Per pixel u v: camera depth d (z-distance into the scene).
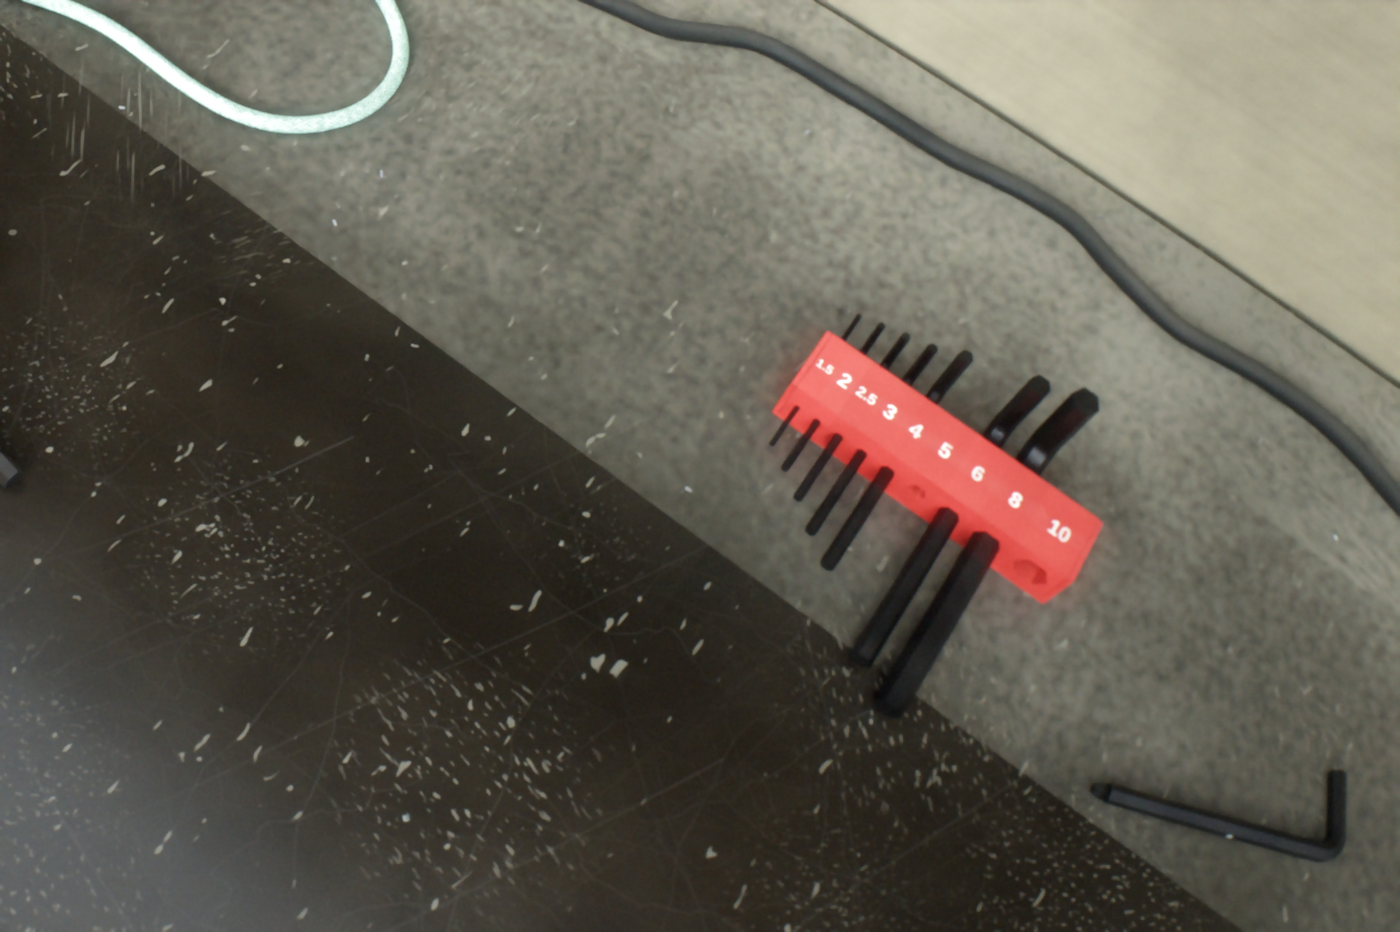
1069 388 0.433
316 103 0.485
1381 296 0.432
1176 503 0.409
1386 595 0.390
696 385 0.428
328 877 0.338
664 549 0.395
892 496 0.407
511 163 0.474
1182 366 0.440
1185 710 0.368
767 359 0.434
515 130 0.483
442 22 0.510
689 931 0.332
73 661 0.367
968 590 0.377
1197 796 0.353
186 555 0.387
